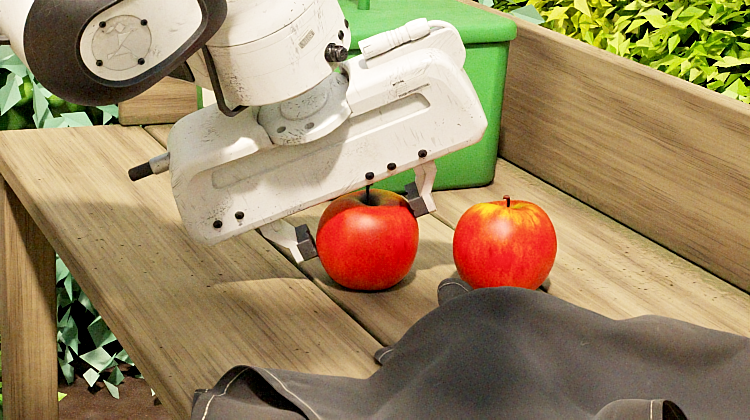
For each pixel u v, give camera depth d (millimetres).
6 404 1581
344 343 1045
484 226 1111
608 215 1328
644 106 1266
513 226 1109
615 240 1272
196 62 1040
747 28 3165
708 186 1192
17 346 1551
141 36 946
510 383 922
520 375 932
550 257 1125
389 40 1058
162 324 1068
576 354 953
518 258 1109
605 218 1328
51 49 936
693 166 1209
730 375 965
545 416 917
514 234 1107
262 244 1236
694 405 953
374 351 1033
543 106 1417
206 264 1187
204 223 1101
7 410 1578
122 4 931
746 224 1152
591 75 1338
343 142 1083
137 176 1089
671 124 1232
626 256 1234
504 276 1112
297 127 1064
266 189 1094
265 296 1125
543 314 958
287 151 1082
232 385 943
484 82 1374
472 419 898
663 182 1248
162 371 992
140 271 1168
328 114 1063
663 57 3241
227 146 1061
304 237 1139
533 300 960
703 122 1193
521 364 941
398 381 945
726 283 1179
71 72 943
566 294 1147
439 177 1383
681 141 1221
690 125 1209
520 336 958
